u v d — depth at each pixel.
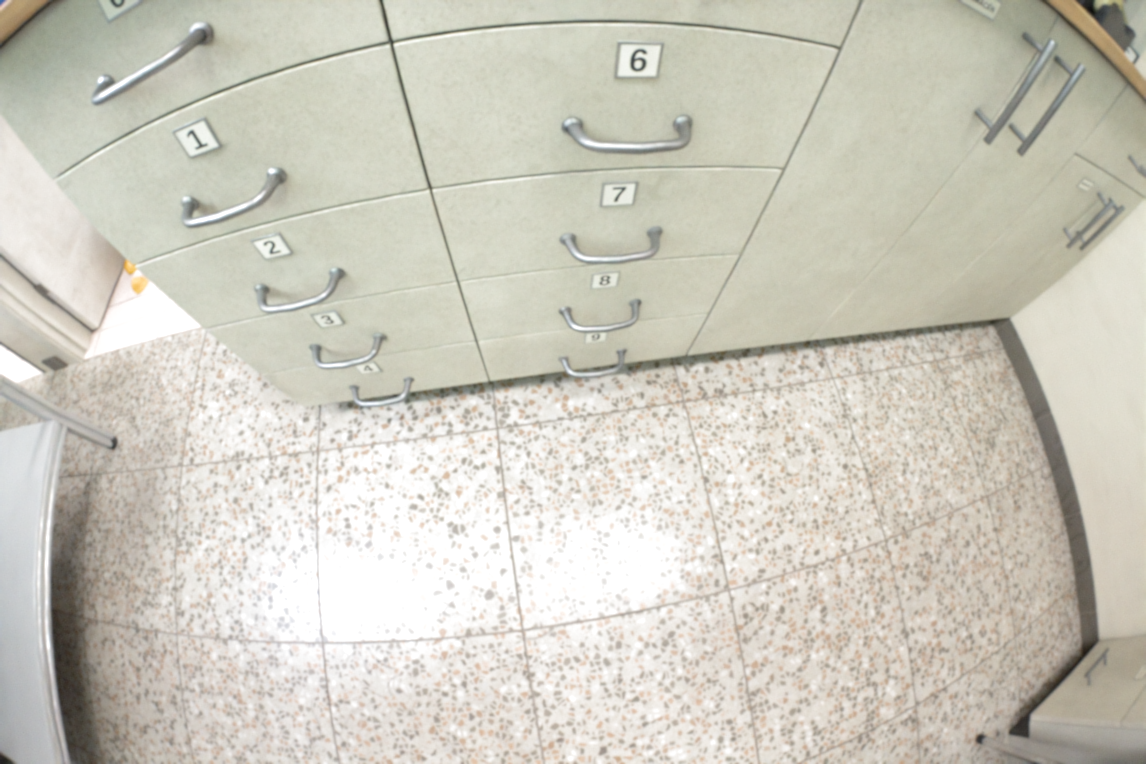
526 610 0.750
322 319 0.568
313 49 0.251
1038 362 0.887
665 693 0.687
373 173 0.377
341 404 0.906
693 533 0.810
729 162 0.428
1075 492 0.744
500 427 0.894
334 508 0.814
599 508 0.830
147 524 0.767
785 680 0.688
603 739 0.652
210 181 0.327
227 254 0.417
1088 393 0.708
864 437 0.892
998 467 0.856
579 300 0.641
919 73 0.307
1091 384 0.695
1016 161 0.403
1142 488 0.505
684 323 0.751
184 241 0.379
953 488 0.837
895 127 0.378
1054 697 0.497
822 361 0.971
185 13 0.181
